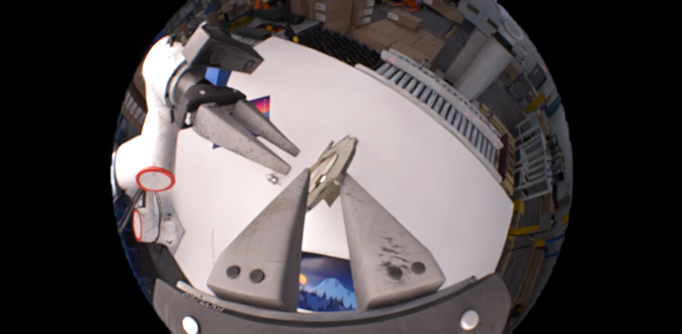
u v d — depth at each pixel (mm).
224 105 146
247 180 527
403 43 1406
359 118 630
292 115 613
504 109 2219
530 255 1334
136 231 202
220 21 739
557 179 1576
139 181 99
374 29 1457
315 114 621
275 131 186
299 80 673
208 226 463
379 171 572
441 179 583
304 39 1110
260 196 515
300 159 563
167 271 975
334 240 495
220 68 112
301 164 558
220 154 545
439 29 2965
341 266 471
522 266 1281
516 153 1890
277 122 600
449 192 570
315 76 686
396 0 3672
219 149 551
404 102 679
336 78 690
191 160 526
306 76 683
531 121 2446
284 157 561
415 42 1457
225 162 538
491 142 941
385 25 1535
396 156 594
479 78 1229
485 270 478
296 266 55
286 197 80
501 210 567
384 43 1358
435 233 521
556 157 1699
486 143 946
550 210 1362
